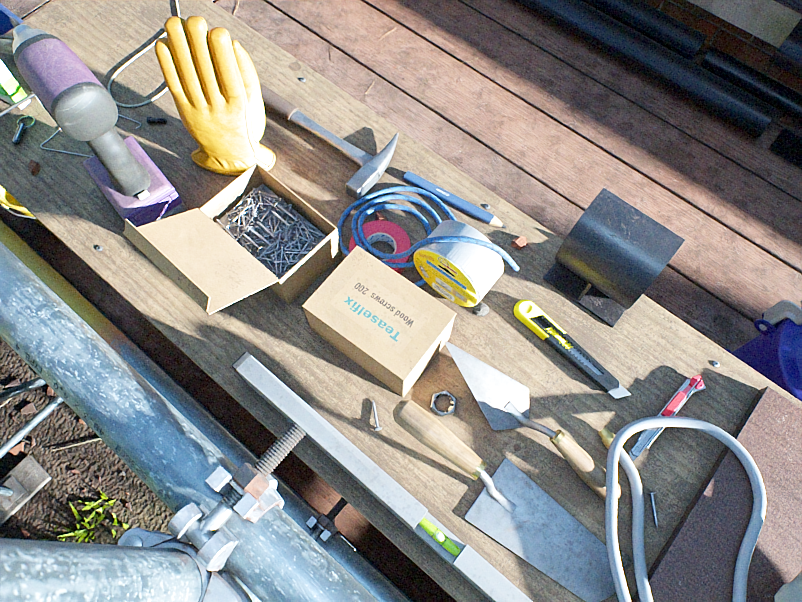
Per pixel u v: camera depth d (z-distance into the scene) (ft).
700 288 5.506
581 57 6.637
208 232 2.339
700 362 2.437
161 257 2.085
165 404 1.362
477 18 6.862
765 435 2.260
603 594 2.080
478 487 2.227
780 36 5.752
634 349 2.456
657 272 2.183
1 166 2.785
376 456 2.268
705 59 6.441
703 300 5.450
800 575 1.945
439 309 2.250
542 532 2.157
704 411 2.354
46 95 1.906
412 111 6.297
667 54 6.488
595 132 6.214
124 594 0.852
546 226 5.747
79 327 1.419
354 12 6.878
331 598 1.167
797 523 2.133
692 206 5.904
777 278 5.549
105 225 2.664
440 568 2.113
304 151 2.841
